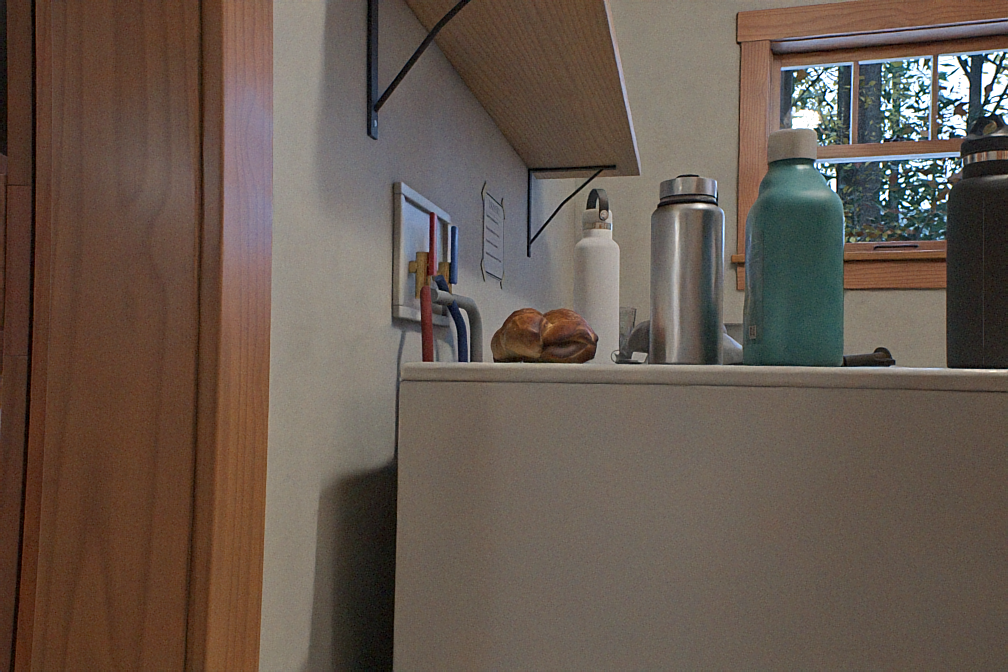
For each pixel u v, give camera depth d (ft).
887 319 9.937
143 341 2.400
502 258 6.342
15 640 2.526
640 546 3.016
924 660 2.838
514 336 3.624
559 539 3.070
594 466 3.055
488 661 3.104
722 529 2.966
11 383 2.547
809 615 2.905
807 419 2.926
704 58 10.429
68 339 2.442
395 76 4.013
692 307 3.693
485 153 5.816
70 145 2.461
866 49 10.448
